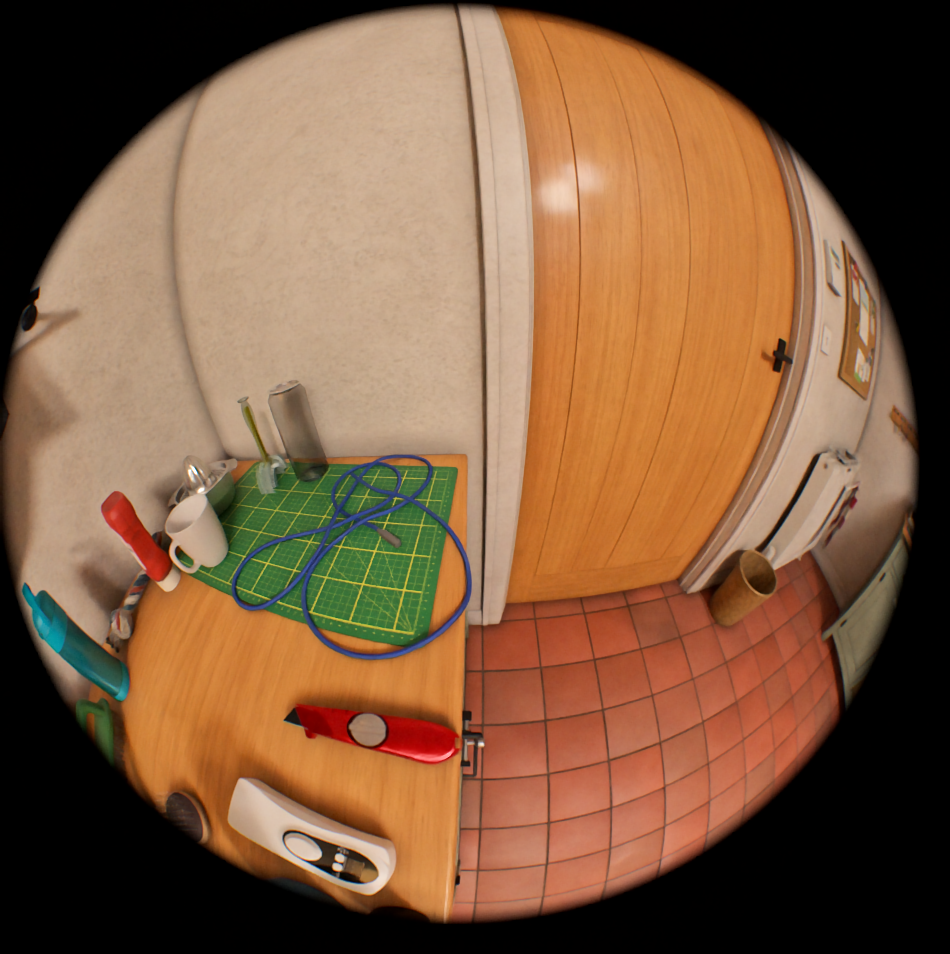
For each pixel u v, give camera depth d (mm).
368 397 482
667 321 423
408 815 96
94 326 136
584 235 354
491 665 817
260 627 241
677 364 472
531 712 659
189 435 438
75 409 134
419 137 221
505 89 141
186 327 375
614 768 419
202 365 430
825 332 230
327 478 469
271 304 376
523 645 870
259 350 424
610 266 381
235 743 117
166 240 227
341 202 285
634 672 699
